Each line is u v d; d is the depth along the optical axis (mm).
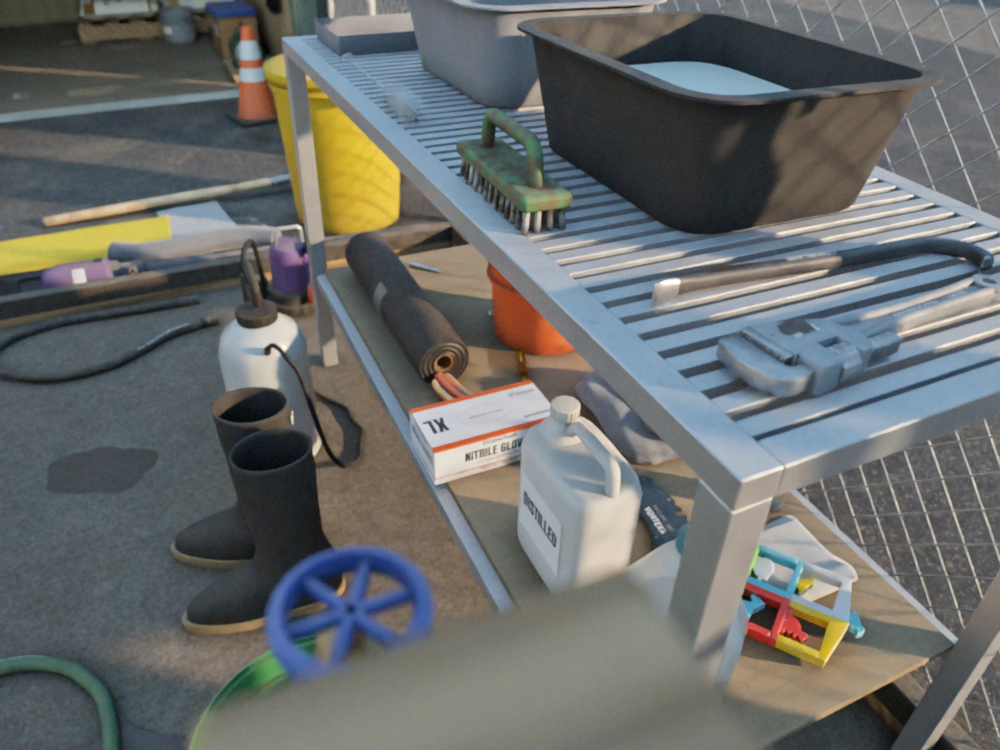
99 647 1351
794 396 594
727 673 818
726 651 799
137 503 1653
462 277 1926
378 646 282
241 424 1305
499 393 1394
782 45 1000
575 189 932
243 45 3799
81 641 1360
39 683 1286
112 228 2832
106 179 3266
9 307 2214
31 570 1490
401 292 1634
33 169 3360
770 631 1064
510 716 130
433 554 1556
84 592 1450
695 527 566
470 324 1737
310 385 1703
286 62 1657
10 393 1971
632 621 146
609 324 666
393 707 130
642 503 1261
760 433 547
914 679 1337
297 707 130
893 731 1250
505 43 1135
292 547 1328
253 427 1313
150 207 2967
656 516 1237
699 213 805
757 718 954
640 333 657
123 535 1575
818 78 954
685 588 598
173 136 3765
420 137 1087
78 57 5176
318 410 1943
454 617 1428
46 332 2222
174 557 1526
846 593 1062
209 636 1378
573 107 938
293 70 1661
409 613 1434
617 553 1044
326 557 280
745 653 1033
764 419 559
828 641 1014
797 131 769
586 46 1045
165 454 1789
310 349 2177
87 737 1210
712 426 551
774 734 936
